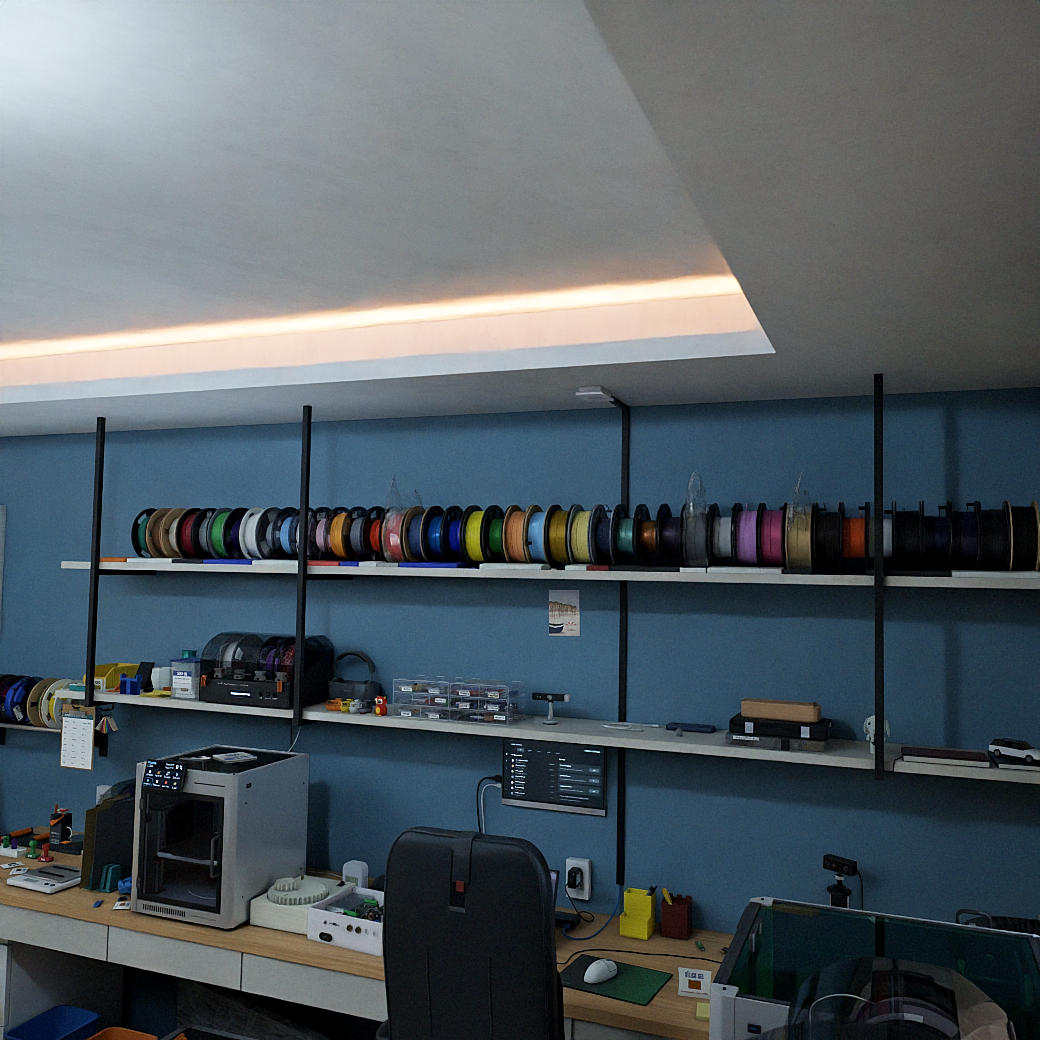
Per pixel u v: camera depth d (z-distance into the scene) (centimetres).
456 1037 199.9
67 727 357.8
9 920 309.8
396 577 337.4
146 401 317.0
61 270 241.9
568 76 142.6
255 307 273.2
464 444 330.7
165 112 156.3
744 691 290.7
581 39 132.6
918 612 274.0
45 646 396.6
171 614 373.3
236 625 361.6
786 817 284.0
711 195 136.0
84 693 349.6
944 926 177.6
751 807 287.9
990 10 90.6
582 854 306.4
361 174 179.5
